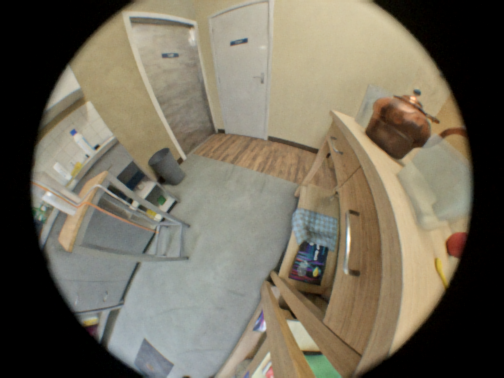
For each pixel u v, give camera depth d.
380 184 0.099
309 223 0.659
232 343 0.258
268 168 1.296
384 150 0.157
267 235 0.823
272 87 0.997
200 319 0.371
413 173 0.110
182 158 1.423
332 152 0.380
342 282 0.112
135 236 0.522
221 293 0.533
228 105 1.423
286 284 0.344
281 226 0.865
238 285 0.580
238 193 1.084
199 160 1.442
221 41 0.585
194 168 1.340
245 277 0.620
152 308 0.326
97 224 0.232
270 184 1.145
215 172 1.276
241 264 0.683
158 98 0.732
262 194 1.071
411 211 0.056
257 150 1.534
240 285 0.580
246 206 0.993
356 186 0.190
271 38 0.481
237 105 1.380
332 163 1.223
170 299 0.432
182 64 0.698
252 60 0.765
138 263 0.554
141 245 0.574
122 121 0.471
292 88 0.918
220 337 0.287
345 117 0.318
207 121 1.684
